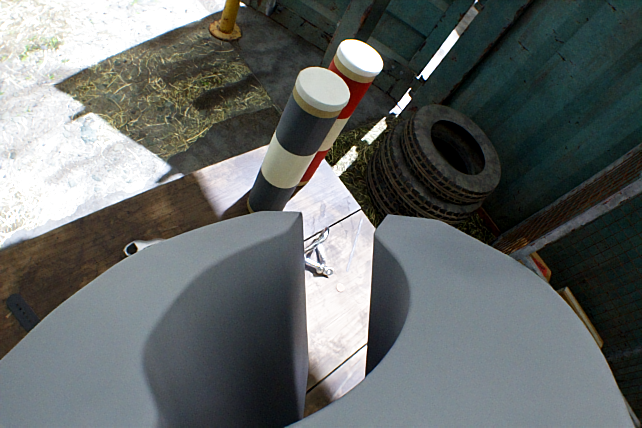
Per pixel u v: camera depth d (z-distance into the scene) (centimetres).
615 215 147.9
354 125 199.8
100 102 147.6
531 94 160.5
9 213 111.7
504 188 191.4
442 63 184.6
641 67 120.1
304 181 57.6
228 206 52.0
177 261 5.8
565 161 157.5
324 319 49.4
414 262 5.9
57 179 124.6
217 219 50.4
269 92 187.7
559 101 149.0
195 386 5.3
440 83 190.6
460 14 169.3
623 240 151.1
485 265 5.9
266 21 217.3
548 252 181.7
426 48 190.3
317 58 217.0
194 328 5.3
